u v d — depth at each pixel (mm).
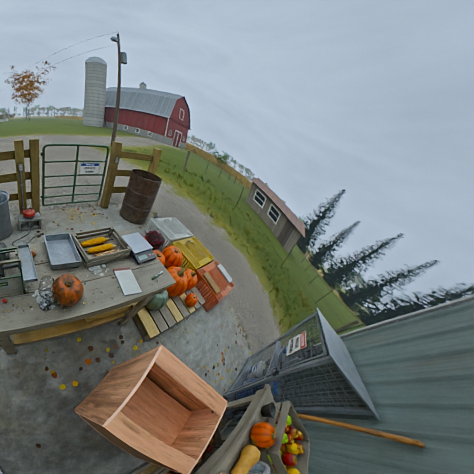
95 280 972
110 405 572
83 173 2612
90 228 2700
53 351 1403
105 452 657
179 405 564
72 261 1082
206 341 1176
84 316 898
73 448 743
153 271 992
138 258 1042
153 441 301
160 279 941
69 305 812
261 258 1812
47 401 1081
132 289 900
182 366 547
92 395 938
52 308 856
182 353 1180
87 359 1324
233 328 1123
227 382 651
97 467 541
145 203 2474
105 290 918
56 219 2897
